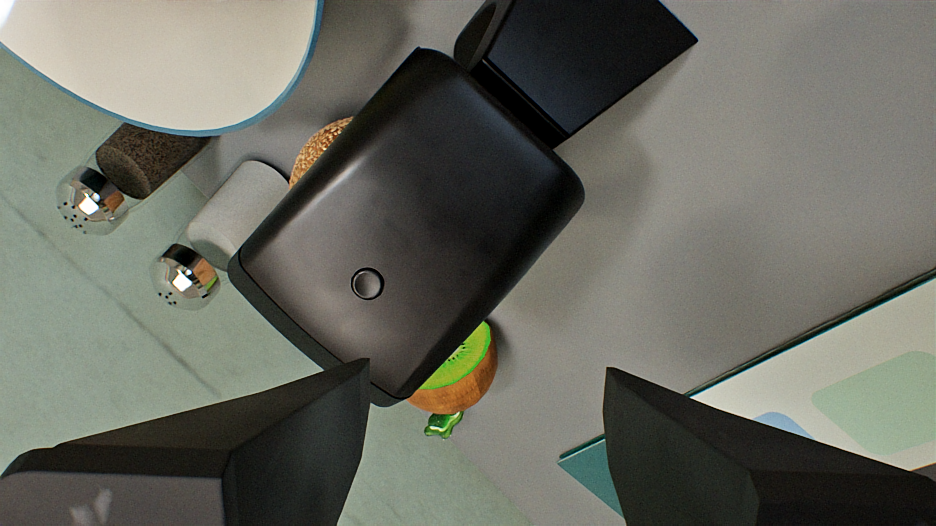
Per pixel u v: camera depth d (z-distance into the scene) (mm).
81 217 478
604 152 416
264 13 413
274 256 326
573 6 344
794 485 122
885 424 437
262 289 331
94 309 559
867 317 401
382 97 321
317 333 332
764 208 397
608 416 193
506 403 578
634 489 174
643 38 351
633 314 475
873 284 397
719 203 406
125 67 453
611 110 400
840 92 348
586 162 425
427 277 324
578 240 459
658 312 466
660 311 465
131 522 124
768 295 427
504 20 336
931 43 321
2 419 517
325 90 472
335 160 319
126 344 565
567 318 501
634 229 438
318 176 320
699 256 430
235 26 428
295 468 152
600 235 450
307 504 160
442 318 328
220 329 601
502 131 319
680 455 150
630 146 408
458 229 321
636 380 185
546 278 488
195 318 593
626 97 392
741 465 127
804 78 351
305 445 156
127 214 492
